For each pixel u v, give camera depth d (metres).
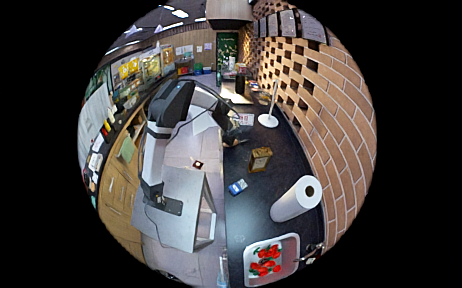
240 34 2.060
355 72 0.111
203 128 2.173
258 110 0.959
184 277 0.381
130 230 0.572
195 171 0.530
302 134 0.627
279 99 0.946
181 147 1.865
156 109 0.264
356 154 0.203
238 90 1.124
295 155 0.642
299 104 0.649
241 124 0.822
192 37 3.600
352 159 0.225
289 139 0.734
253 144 0.701
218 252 0.819
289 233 0.333
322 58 0.297
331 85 0.313
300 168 0.577
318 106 0.450
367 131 0.130
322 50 0.262
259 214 0.424
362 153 0.163
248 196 0.488
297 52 0.511
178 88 0.266
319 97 0.427
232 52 2.732
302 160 0.602
